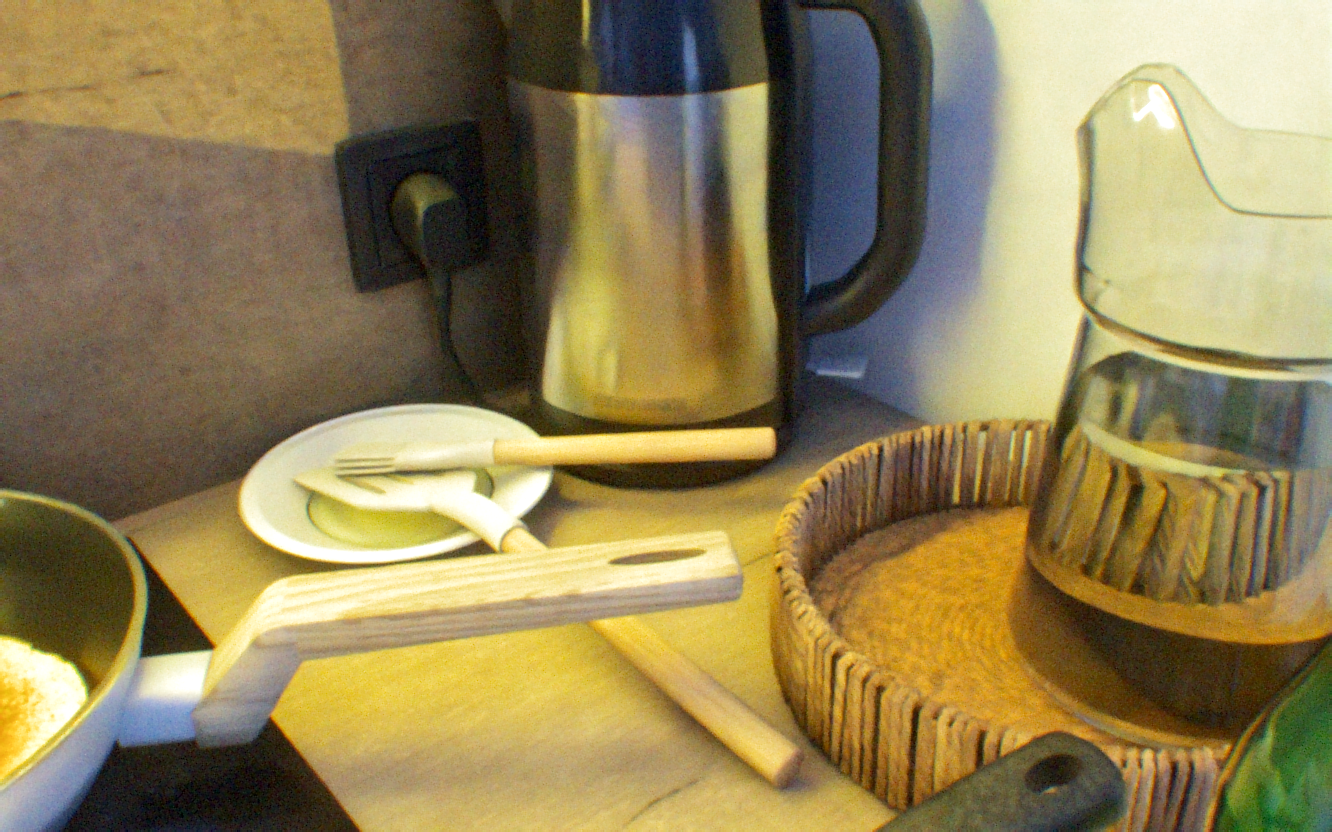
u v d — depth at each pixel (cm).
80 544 52.8
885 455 58.9
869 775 45.6
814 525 55.9
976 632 53.5
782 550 51.1
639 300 60.7
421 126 65.9
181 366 62.8
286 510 62.1
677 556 47.1
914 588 56.4
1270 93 50.8
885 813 45.3
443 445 63.7
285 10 59.7
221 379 64.4
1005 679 50.8
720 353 62.6
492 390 75.6
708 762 47.8
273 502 62.2
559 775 47.4
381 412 69.9
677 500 64.9
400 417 69.5
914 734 44.1
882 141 60.6
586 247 60.3
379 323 69.0
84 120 55.9
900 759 43.9
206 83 58.6
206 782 46.9
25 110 54.2
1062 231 60.7
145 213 59.0
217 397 64.6
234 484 66.8
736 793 46.3
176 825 45.0
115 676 43.0
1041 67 58.8
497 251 72.2
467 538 58.2
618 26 55.4
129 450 62.6
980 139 62.8
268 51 59.9
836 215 72.5
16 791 39.0
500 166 70.3
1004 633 53.5
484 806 46.0
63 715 49.2
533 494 61.6
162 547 62.0
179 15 56.8
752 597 57.2
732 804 45.9
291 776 47.1
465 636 45.1
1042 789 36.9
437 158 66.6
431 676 52.7
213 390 64.3
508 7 62.6
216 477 66.1
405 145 65.2
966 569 57.6
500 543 56.0
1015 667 51.4
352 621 44.1
